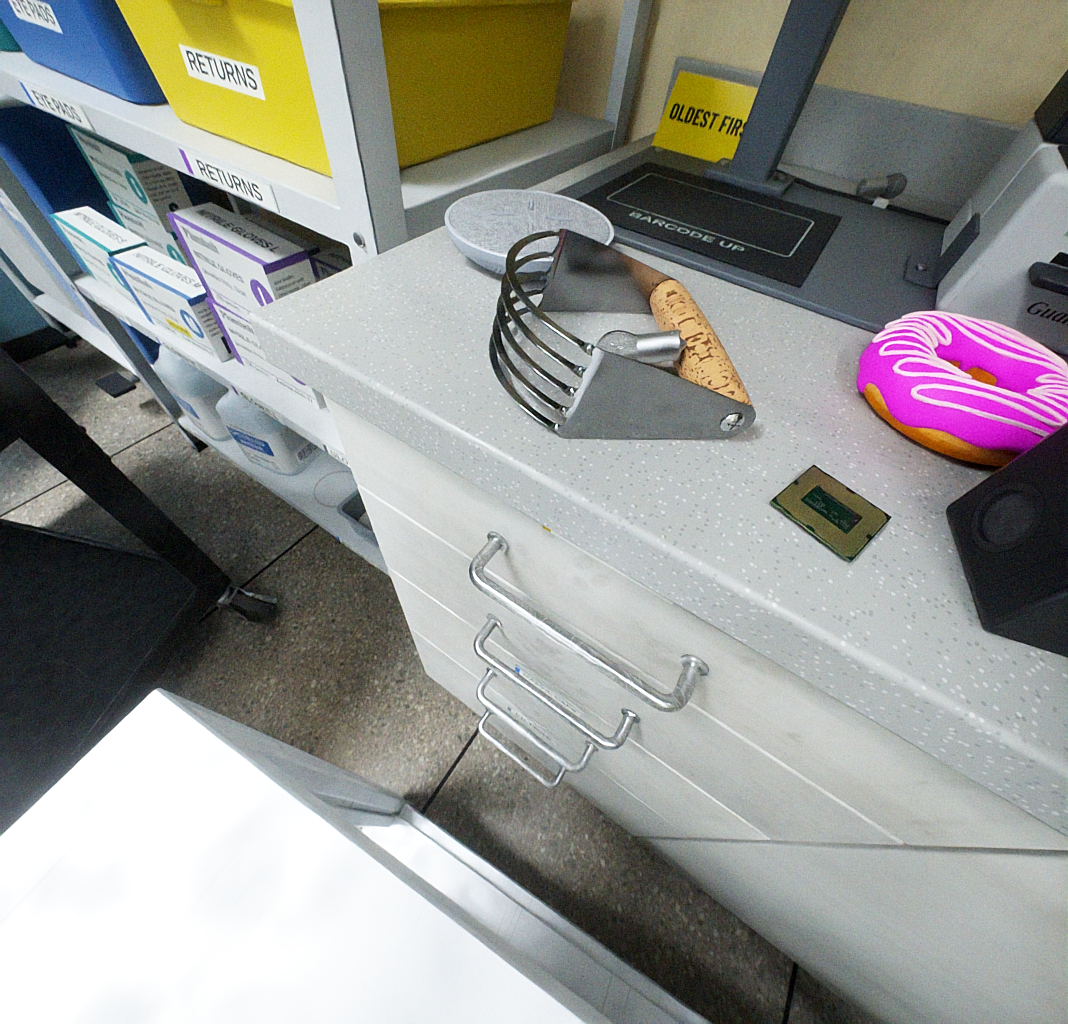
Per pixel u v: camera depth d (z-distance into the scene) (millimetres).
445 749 903
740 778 347
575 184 413
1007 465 175
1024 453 170
